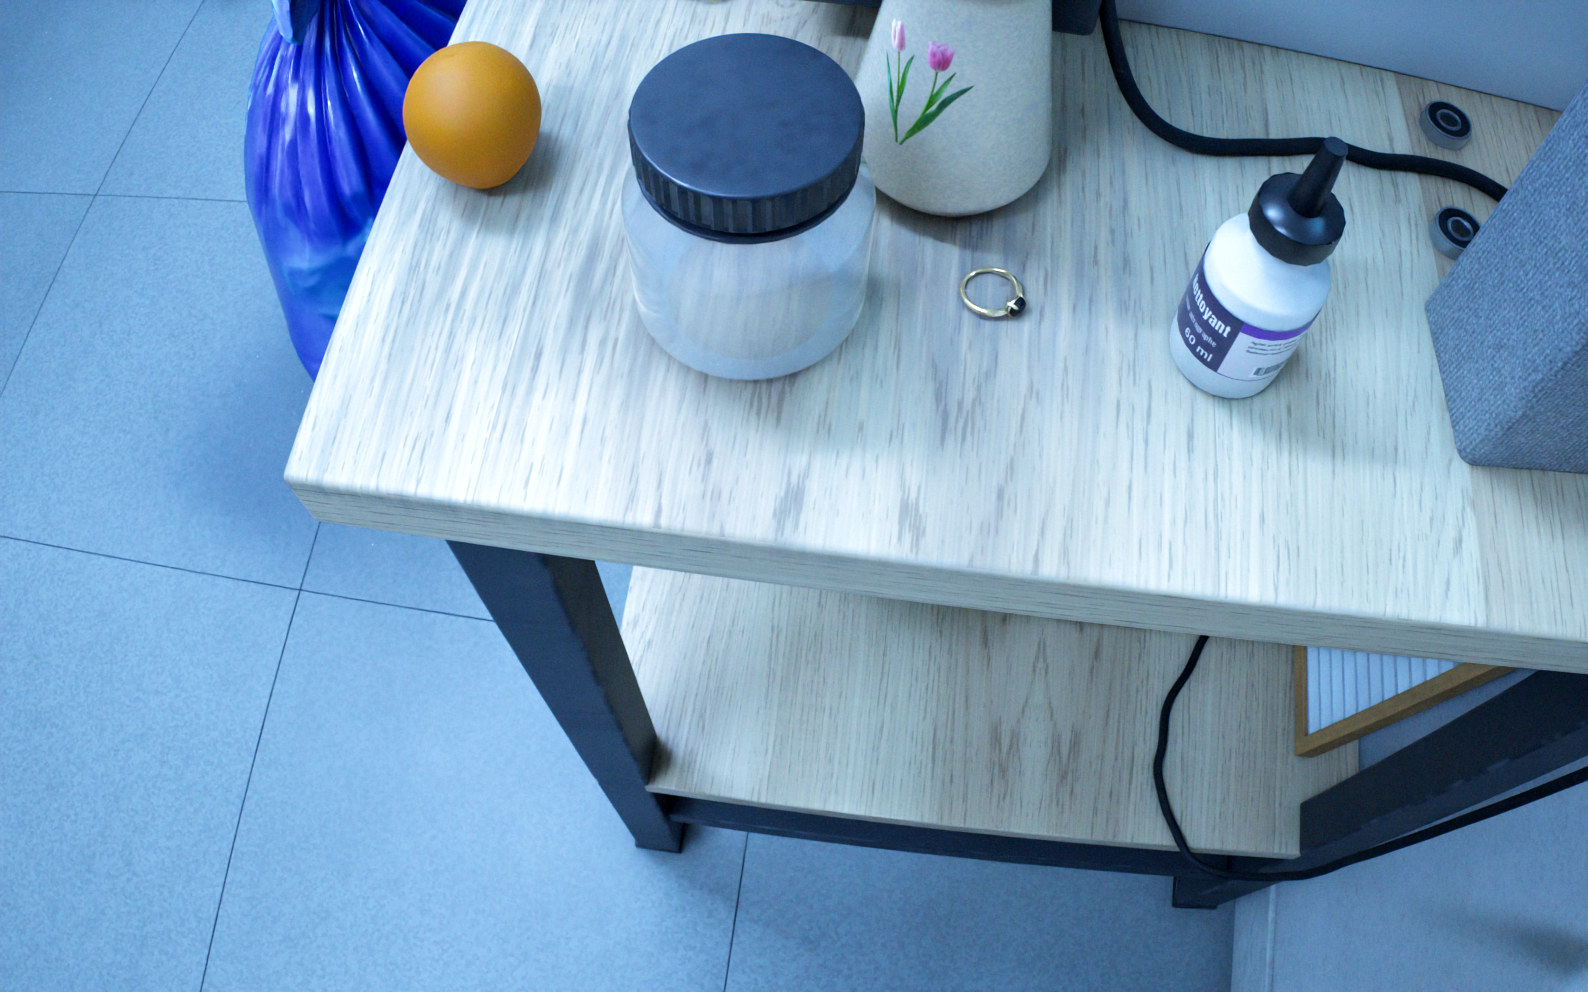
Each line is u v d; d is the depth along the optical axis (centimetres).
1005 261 40.5
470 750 113.2
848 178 32.2
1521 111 44.9
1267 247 32.3
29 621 117.9
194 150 147.3
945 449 37.3
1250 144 42.5
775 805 82.1
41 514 123.6
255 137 103.1
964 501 36.5
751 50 33.1
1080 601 36.7
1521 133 44.3
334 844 108.7
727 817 96.0
